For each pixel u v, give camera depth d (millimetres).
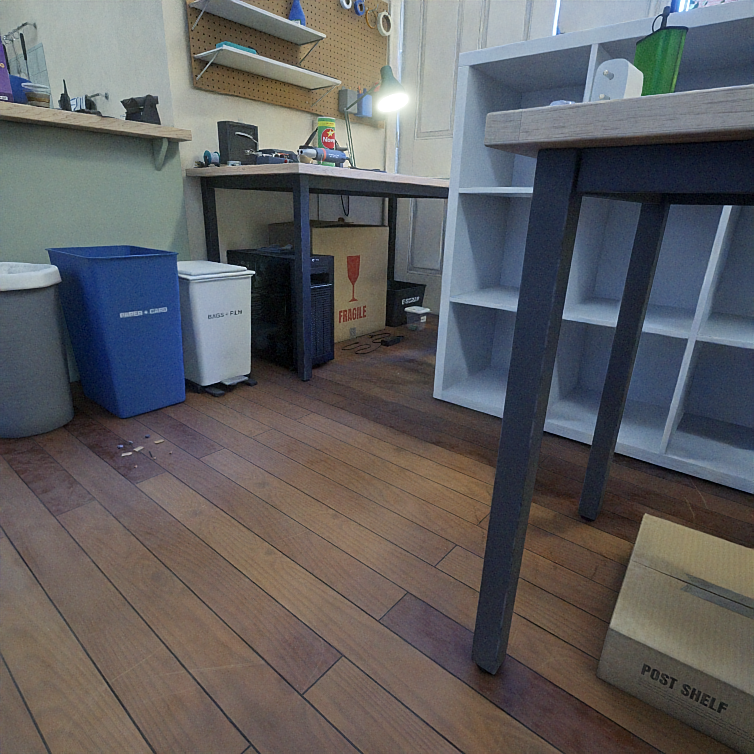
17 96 1522
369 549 952
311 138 2045
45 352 1330
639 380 1622
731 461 1252
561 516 1074
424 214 2935
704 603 715
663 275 1501
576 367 1702
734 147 385
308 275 1719
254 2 2001
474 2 2437
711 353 1473
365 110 2542
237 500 1097
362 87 2573
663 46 575
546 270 497
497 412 1563
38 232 1586
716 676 602
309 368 1839
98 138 1653
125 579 858
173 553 925
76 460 1244
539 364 528
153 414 1526
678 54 577
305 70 2036
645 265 862
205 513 1047
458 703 660
